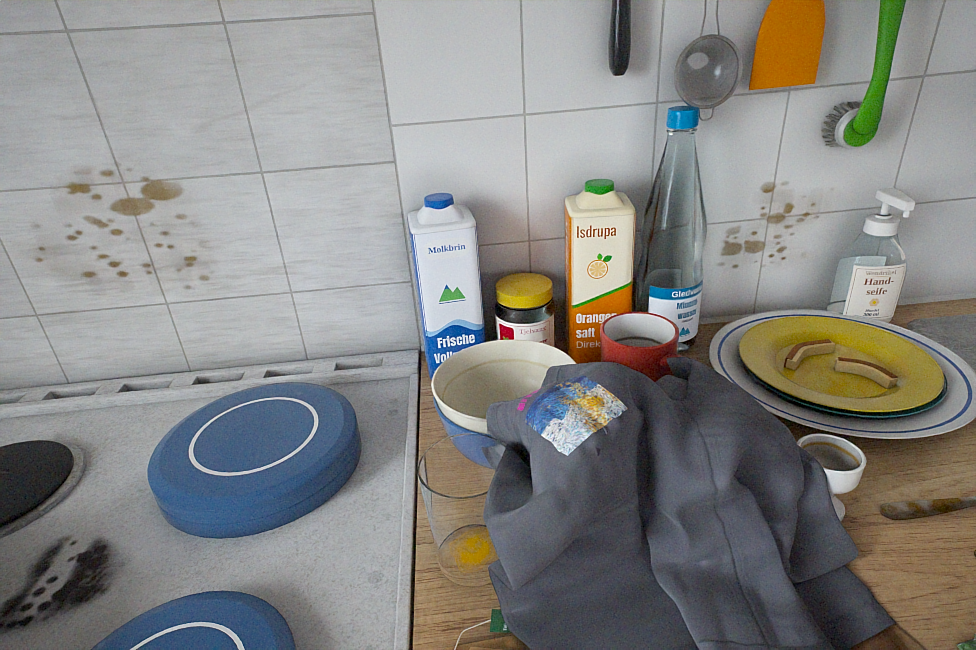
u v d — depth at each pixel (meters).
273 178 0.713
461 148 0.713
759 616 0.441
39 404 0.771
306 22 0.643
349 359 0.813
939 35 0.700
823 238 0.803
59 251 0.733
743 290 0.829
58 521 0.613
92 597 0.531
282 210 0.730
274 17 0.638
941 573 0.486
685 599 0.451
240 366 0.823
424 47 0.662
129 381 0.803
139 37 0.638
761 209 0.777
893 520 0.533
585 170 0.737
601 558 0.477
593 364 0.510
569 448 0.431
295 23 0.642
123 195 0.709
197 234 0.736
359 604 0.504
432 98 0.686
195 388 0.778
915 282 0.844
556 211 0.757
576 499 0.420
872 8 0.681
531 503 0.417
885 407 0.622
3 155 0.681
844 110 0.729
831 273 0.828
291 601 0.511
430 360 0.743
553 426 0.444
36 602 0.532
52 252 0.733
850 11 0.680
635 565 0.496
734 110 0.718
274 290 0.777
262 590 0.523
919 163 0.767
